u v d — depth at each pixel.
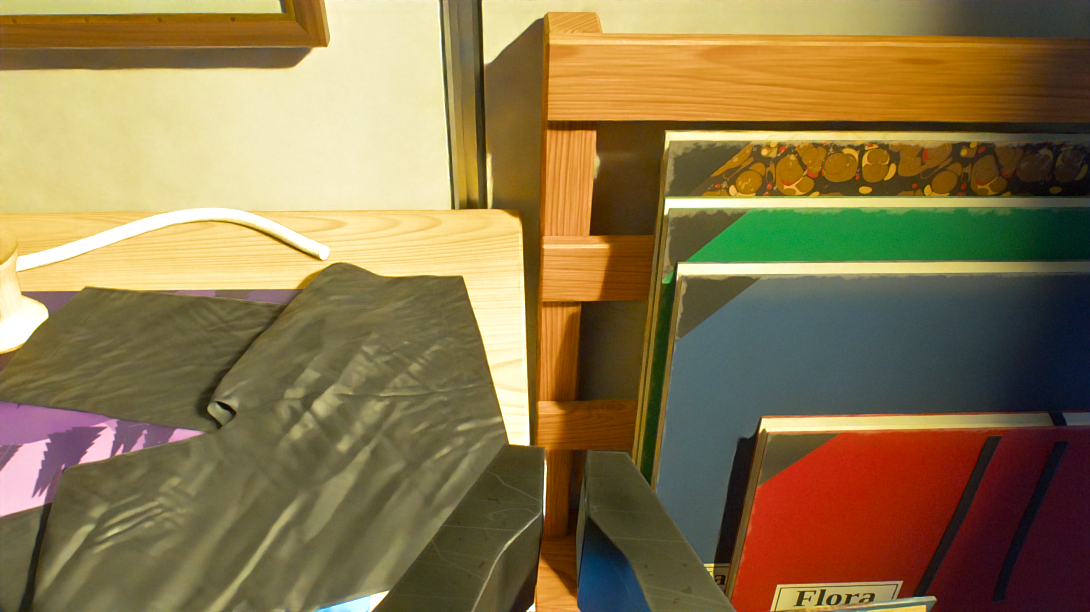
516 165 0.655
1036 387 0.644
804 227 0.583
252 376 0.493
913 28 0.588
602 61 0.534
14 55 0.579
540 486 0.158
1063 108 0.567
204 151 0.637
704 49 0.531
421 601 0.131
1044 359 0.629
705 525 0.717
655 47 0.529
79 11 0.535
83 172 0.646
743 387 0.633
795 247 0.592
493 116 0.626
